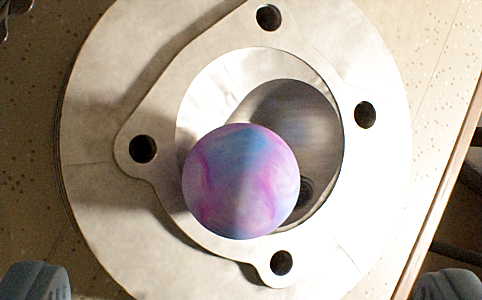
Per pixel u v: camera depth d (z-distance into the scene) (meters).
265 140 0.163
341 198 0.211
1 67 0.195
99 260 0.176
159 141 0.181
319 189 0.211
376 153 0.223
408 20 0.276
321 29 0.213
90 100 0.176
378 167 0.223
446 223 1.279
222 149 0.159
